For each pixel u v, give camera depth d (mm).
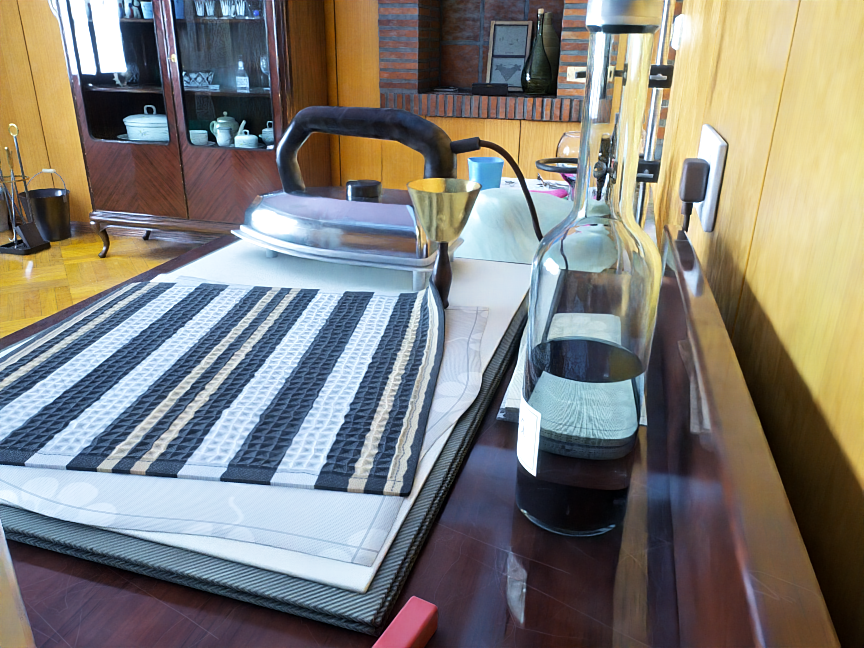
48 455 370
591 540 337
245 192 3377
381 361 483
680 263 500
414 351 499
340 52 3453
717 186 642
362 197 651
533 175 3417
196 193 3455
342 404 426
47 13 3818
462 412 423
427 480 364
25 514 334
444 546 332
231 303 585
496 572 316
